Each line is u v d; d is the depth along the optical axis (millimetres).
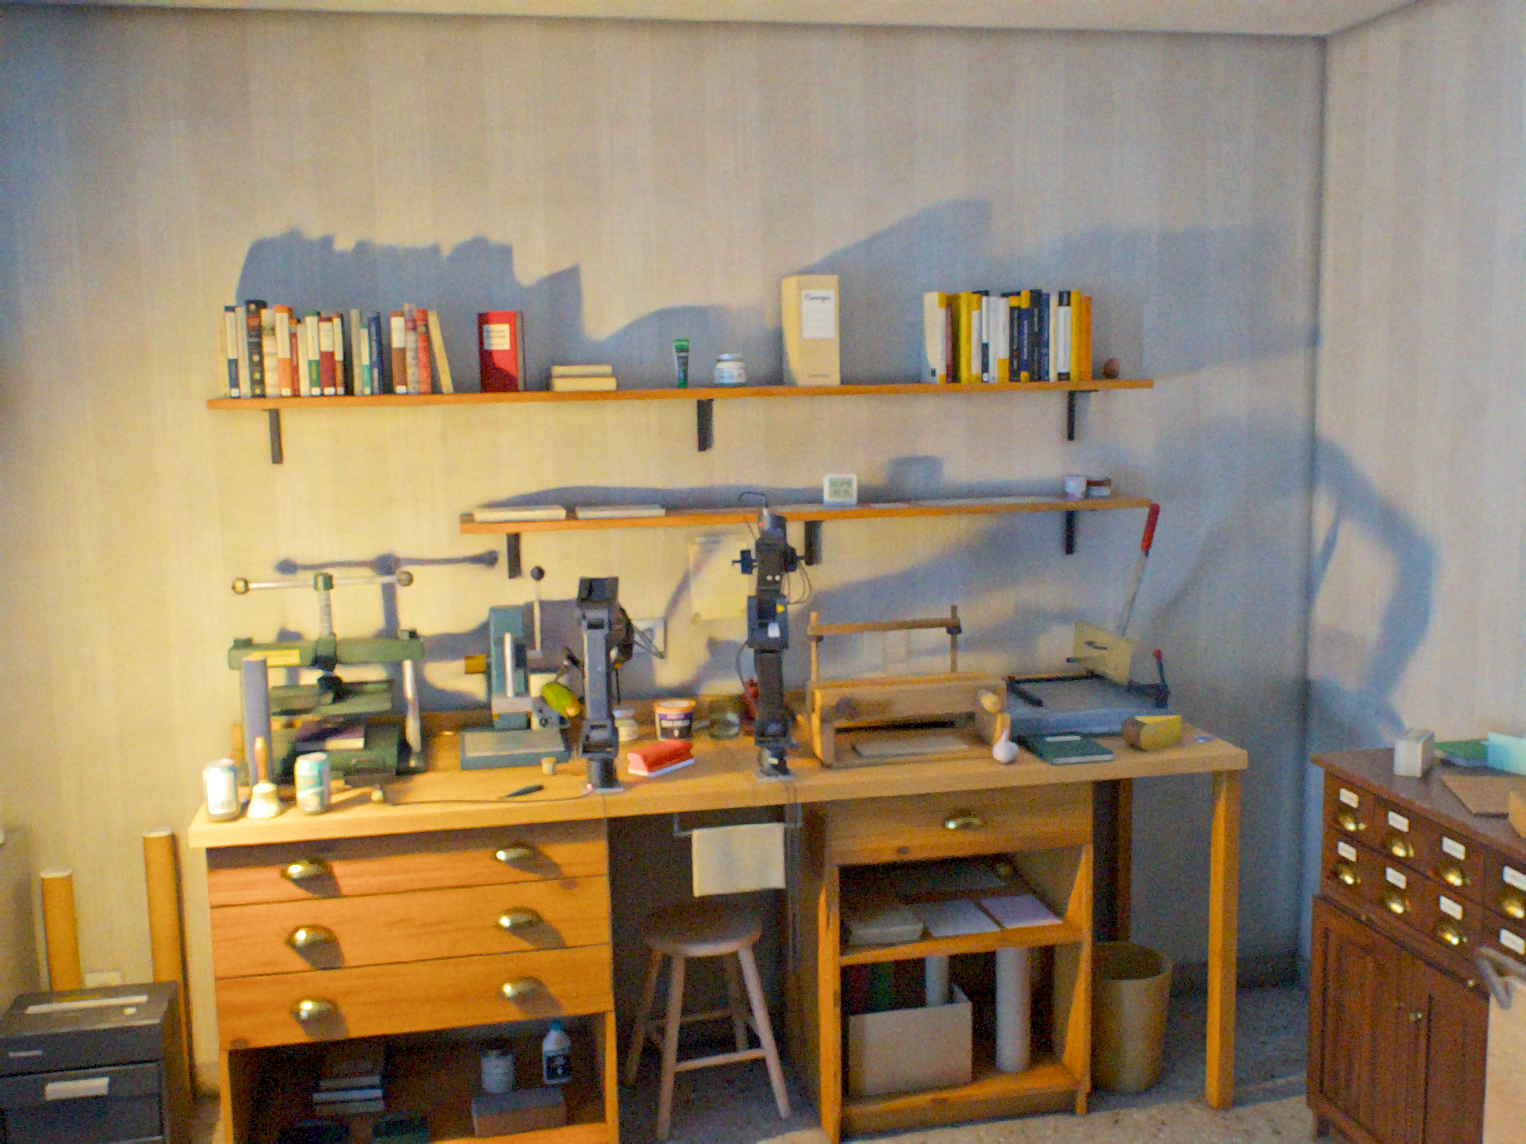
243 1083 3448
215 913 3201
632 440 3897
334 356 3541
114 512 3674
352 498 3779
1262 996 4382
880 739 3761
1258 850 4409
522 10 3649
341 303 3714
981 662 4165
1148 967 3961
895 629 3803
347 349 3731
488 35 3700
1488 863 2942
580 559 3911
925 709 3567
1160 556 4228
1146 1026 3793
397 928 3282
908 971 4197
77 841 3756
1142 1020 3786
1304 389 4248
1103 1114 3721
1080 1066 3691
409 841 3262
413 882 3276
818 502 4015
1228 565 4273
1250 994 4397
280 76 3619
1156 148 4072
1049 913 3763
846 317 3965
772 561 3366
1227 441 4223
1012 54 3961
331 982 3269
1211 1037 3742
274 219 3658
